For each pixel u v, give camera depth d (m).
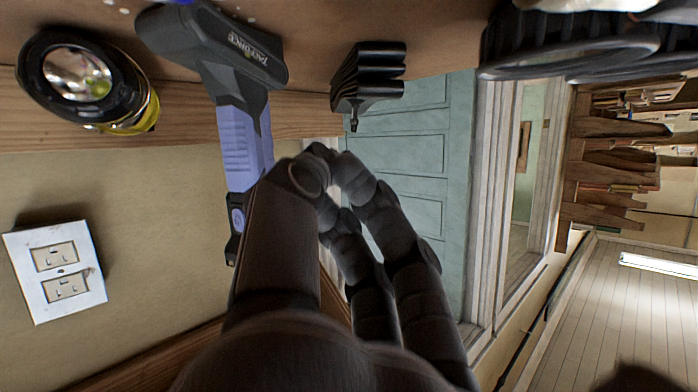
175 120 0.377
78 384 0.385
